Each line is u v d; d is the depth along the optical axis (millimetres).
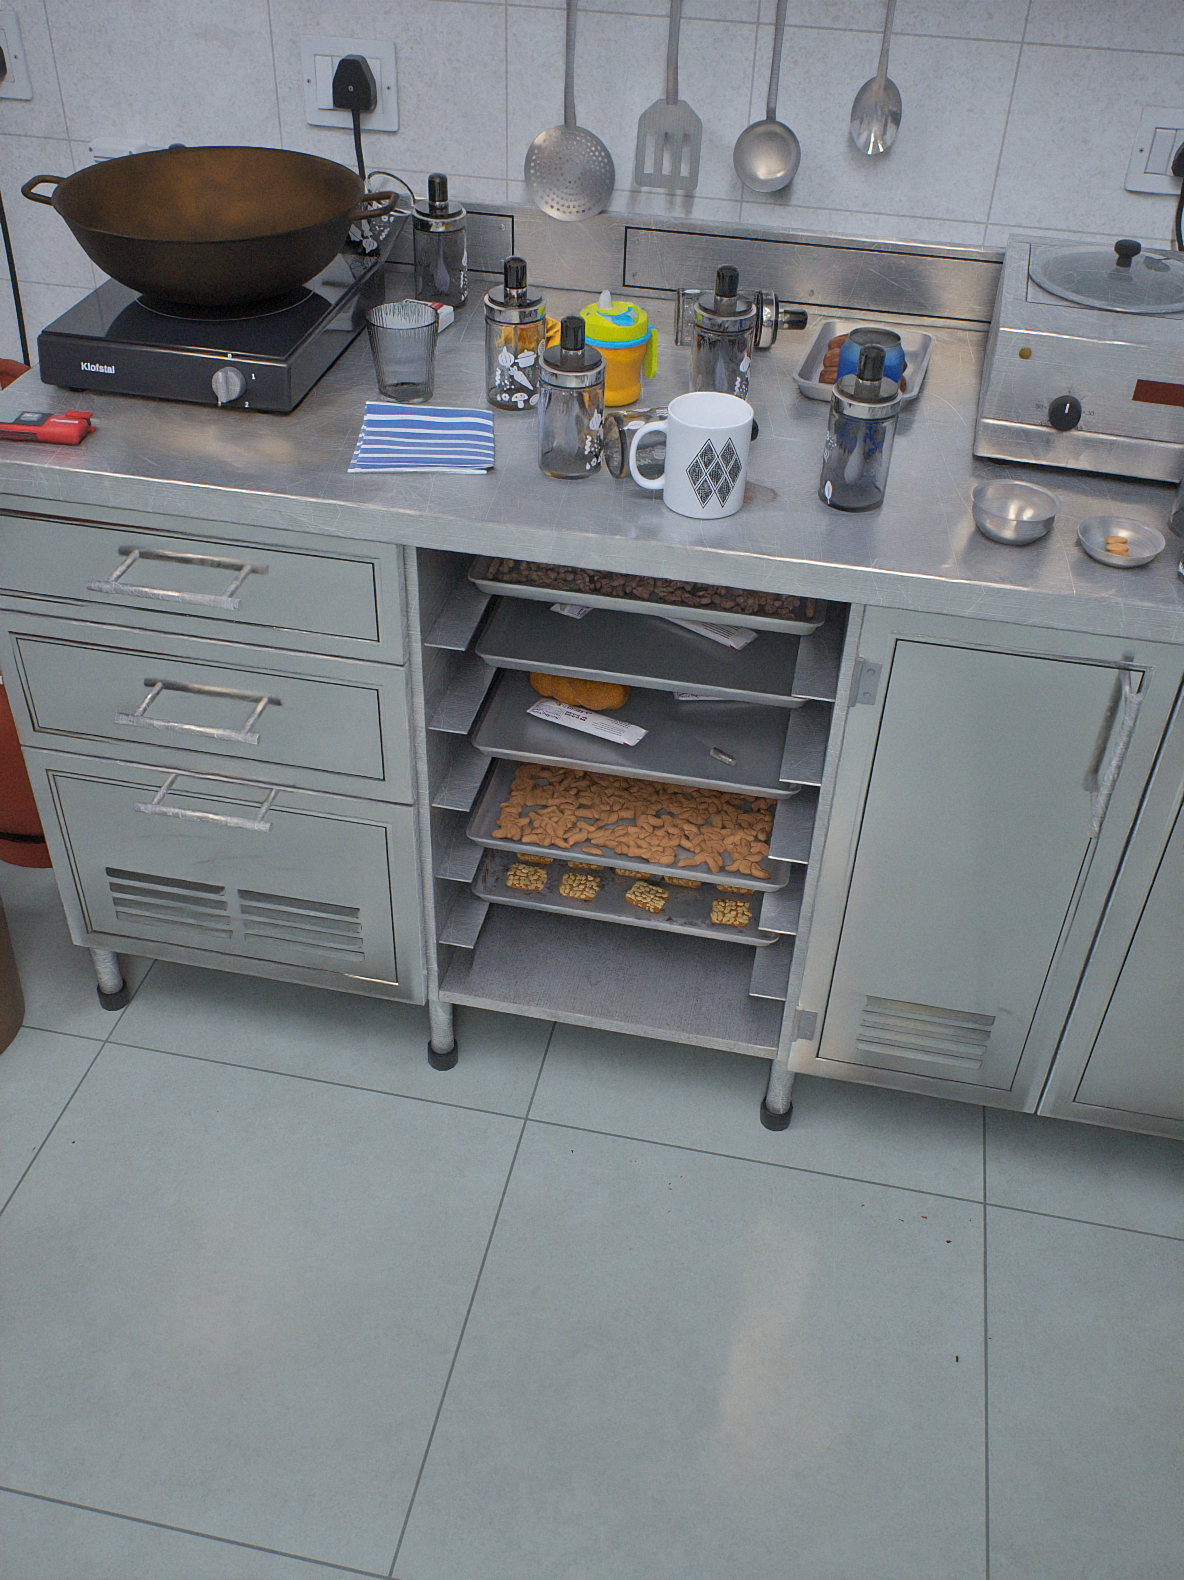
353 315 1723
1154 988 1628
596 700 1822
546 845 1827
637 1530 1542
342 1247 1798
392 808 1698
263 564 1524
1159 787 1467
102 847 1838
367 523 1449
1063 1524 1559
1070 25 1641
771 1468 1597
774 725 1859
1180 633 1343
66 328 1597
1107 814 1500
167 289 1567
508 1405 1645
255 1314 1724
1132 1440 1633
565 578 1680
